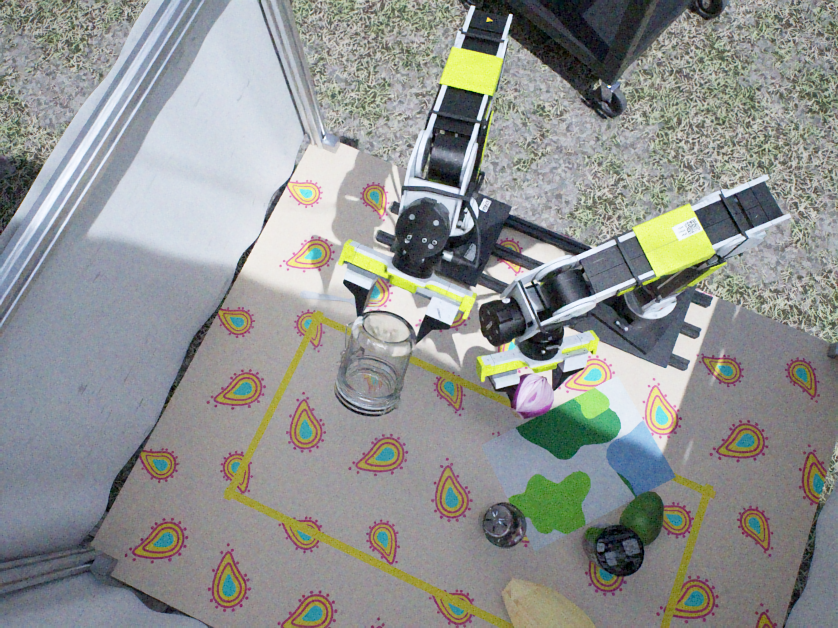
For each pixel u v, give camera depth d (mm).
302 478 1183
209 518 1168
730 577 1139
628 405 1211
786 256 2024
